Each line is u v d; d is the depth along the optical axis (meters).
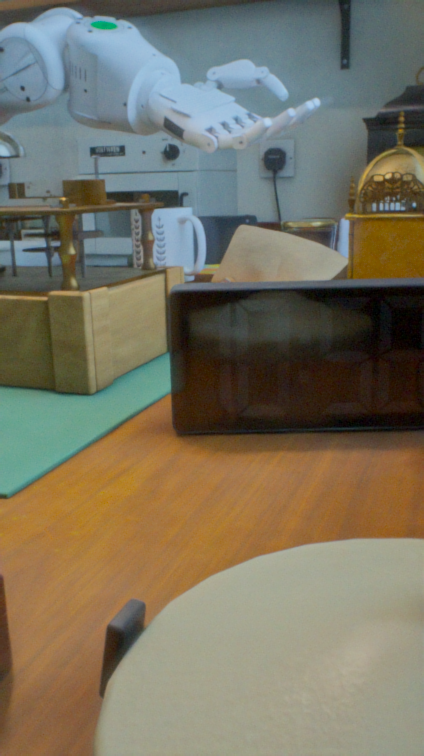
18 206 0.520
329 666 0.145
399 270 0.607
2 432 0.377
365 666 0.140
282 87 0.718
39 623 0.216
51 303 0.431
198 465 0.334
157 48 1.806
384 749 0.126
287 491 0.303
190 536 0.267
